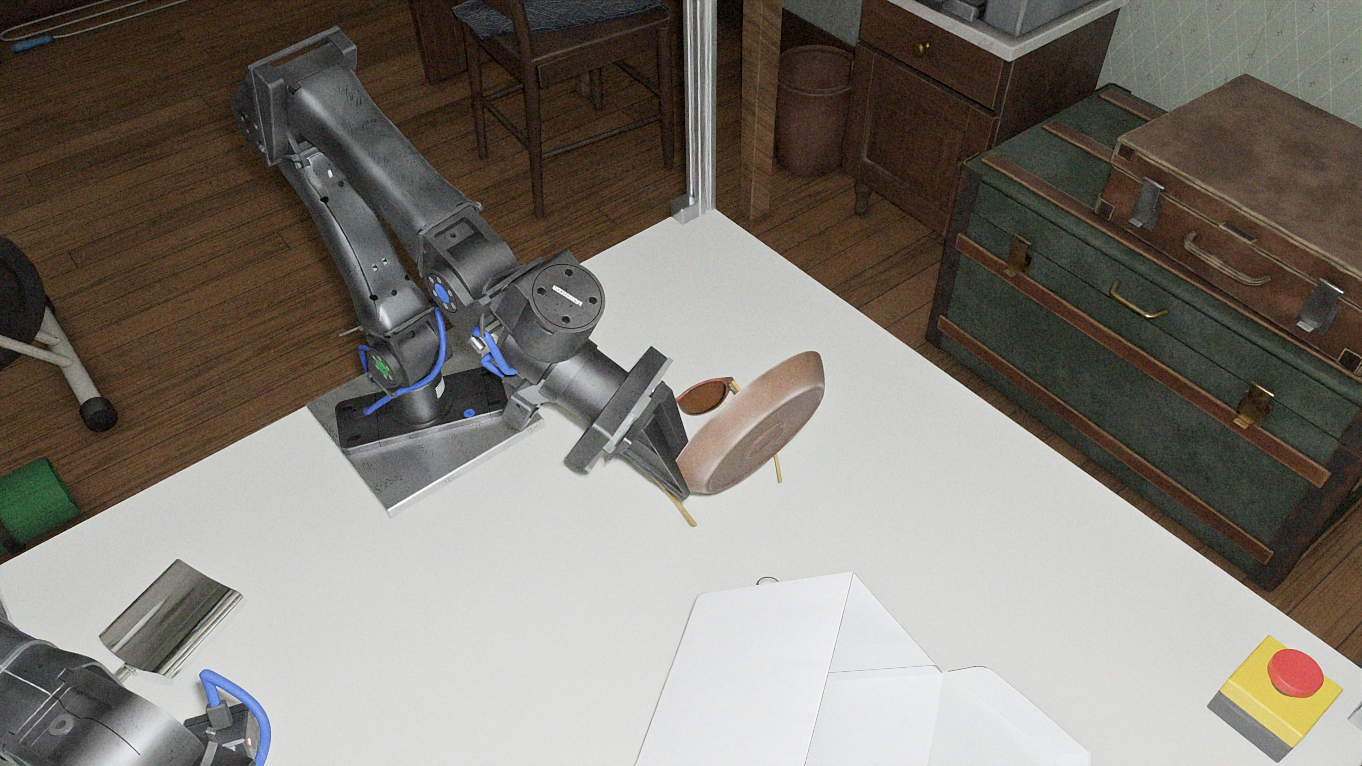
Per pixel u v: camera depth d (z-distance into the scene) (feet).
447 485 3.613
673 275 4.365
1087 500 3.511
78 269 8.528
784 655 2.481
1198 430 6.017
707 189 4.587
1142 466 6.481
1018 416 7.202
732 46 10.843
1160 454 6.343
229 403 7.445
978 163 6.548
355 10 11.575
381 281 3.279
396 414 3.710
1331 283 5.040
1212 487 6.130
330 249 3.243
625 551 3.407
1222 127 5.806
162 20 11.507
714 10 3.966
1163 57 7.250
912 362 3.981
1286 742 2.801
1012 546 3.389
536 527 3.481
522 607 3.269
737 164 9.365
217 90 10.446
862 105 7.906
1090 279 6.149
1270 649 2.922
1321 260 5.069
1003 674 3.076
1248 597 3.239
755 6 7.394
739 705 2.458
